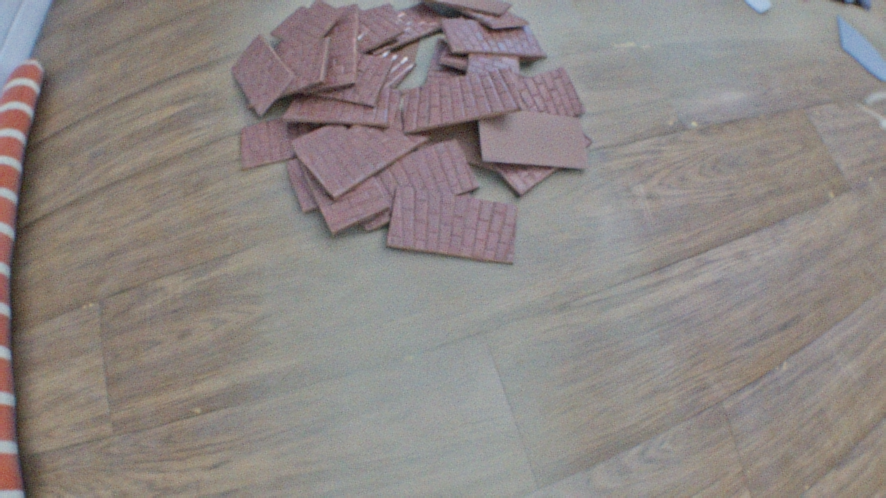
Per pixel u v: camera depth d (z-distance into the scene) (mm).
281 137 629
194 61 706
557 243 577
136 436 491
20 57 727
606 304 548
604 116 650
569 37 712
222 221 592
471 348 532
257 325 543
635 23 735
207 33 732
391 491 477
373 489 478
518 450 491
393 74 652
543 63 687
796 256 570
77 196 615
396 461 489
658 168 618
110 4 805
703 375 514
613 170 616
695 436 488
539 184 607
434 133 615
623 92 669
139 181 619
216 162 626
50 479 462
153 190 613
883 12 916
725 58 715
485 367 524
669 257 570
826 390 496
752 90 688
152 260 574
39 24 802
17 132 615
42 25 812
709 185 610
